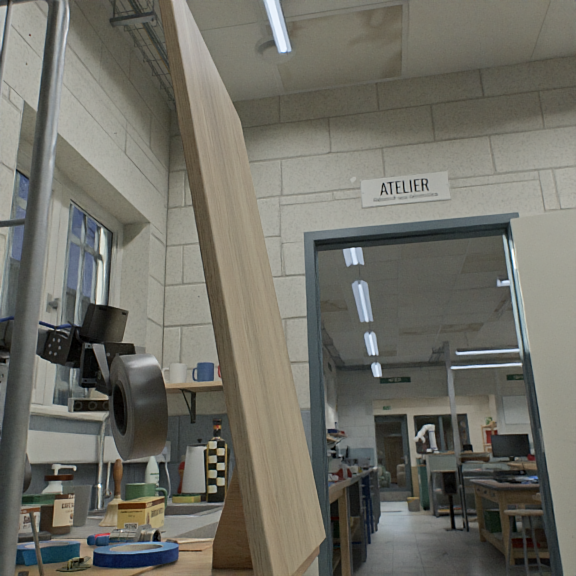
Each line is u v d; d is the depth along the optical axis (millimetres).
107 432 2182
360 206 2802
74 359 1046
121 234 2741
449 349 9661
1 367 1183
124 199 2513
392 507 12909
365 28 2609
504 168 2727
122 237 2749
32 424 1731
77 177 2311
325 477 2526
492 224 2662
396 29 2620
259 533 626
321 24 2577
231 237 851
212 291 715
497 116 2807
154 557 827
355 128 2926
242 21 2546
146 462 2512
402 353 10708
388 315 7840
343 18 2546
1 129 1694
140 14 2326
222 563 814
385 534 8329
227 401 673
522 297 2492
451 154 2794
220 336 697
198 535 1334
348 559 4259
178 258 2901
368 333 7481
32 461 1629
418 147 2836
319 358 2660
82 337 1057
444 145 2814
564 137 2717
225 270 752
